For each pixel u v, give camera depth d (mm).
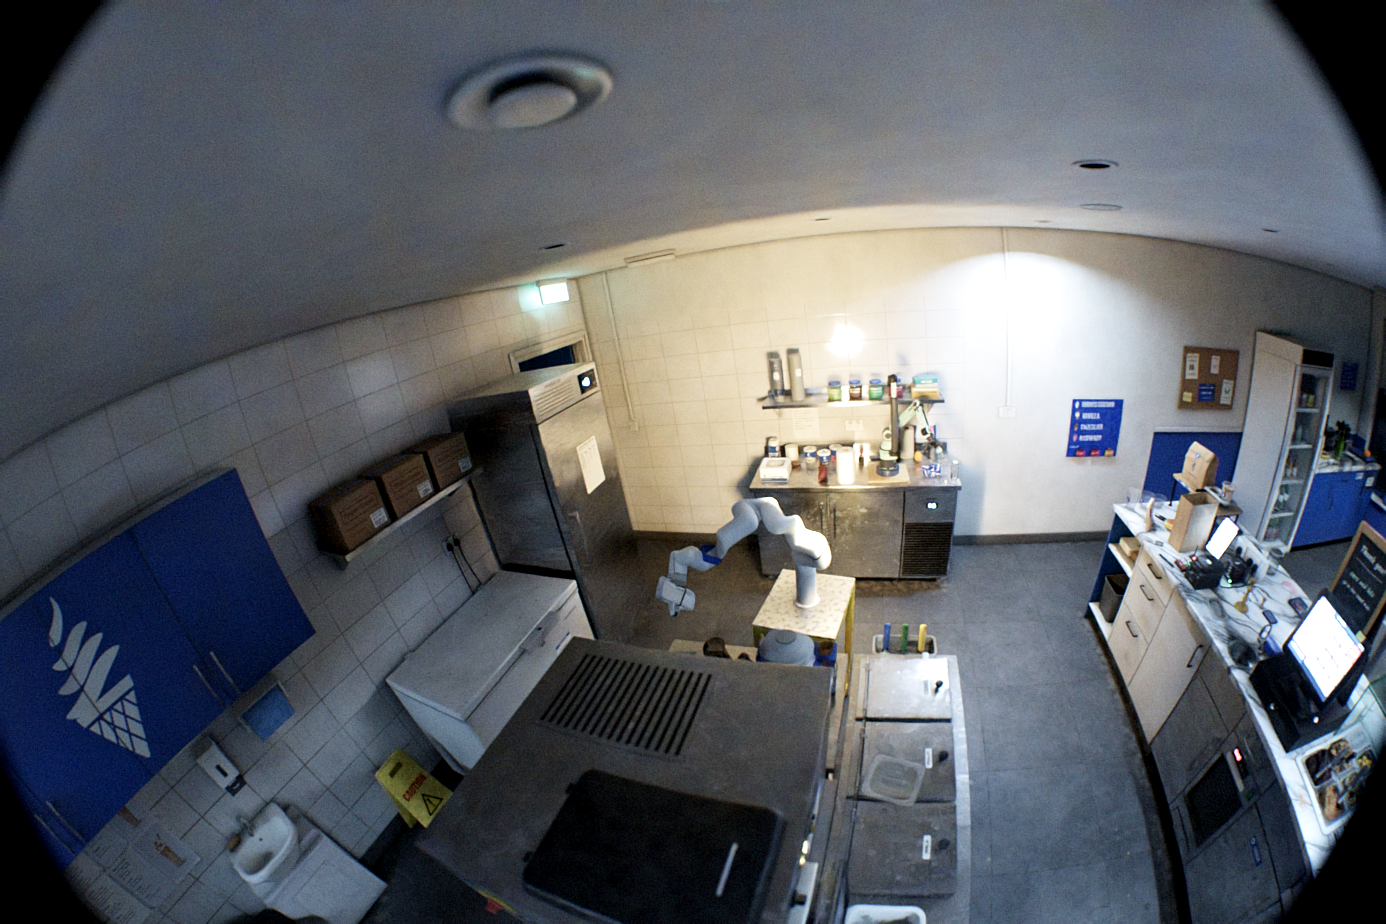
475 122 416
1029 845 1293
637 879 594
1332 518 1406
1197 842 686
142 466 946
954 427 3264
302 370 1660
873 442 3545
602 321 3895
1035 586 2881
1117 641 1923
